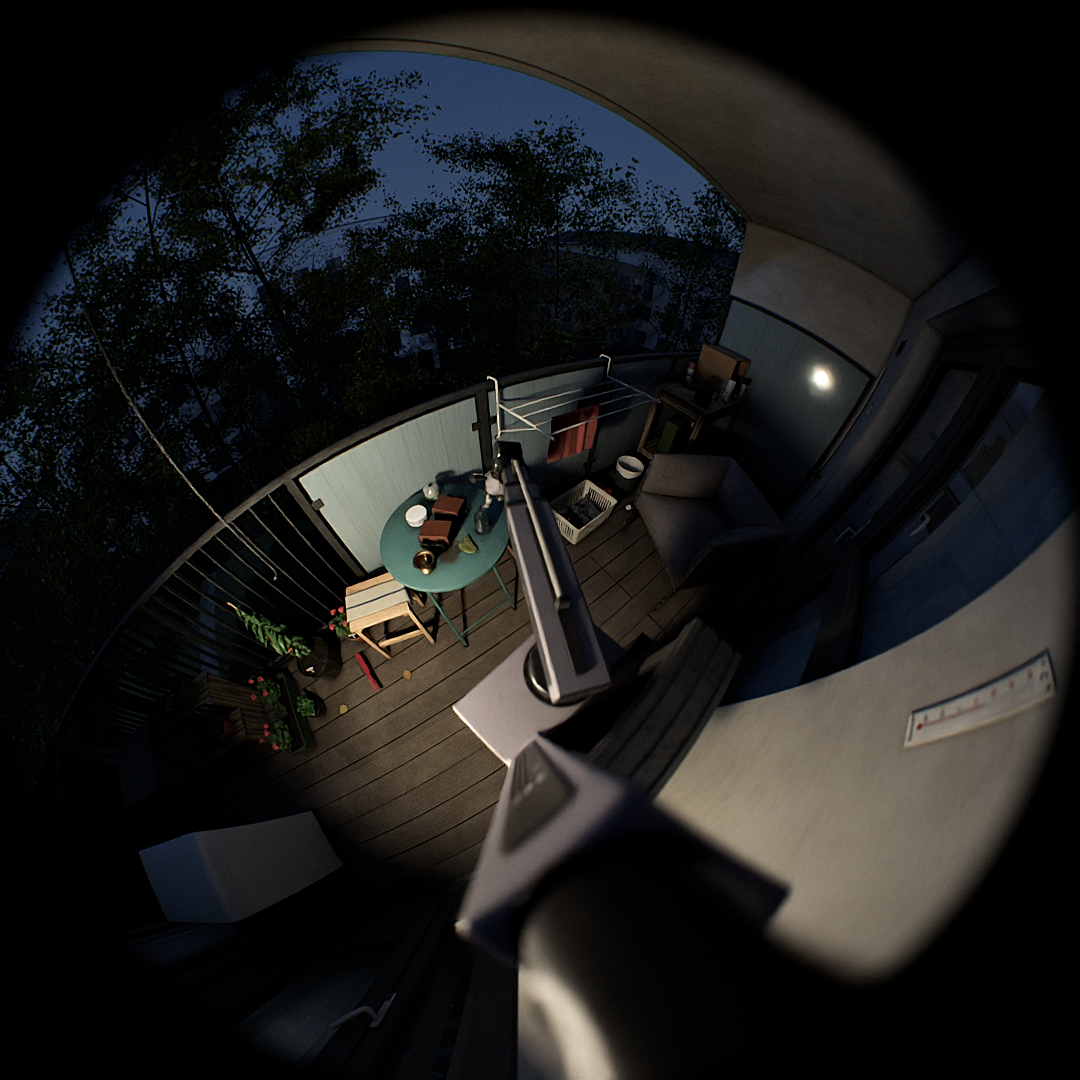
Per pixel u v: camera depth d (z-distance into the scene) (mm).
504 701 530
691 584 1408
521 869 59
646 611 1709
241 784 918
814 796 178
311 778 1072
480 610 1714
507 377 1150
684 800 450
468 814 1076
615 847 53
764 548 1201
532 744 402
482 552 1097
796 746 302
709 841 51
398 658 1533
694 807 399
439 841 975
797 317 1124
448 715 1372
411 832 989
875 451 843
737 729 539
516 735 492
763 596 1709
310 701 1197
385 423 953
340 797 1043
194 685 797
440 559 1078
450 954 419
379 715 1342
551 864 53
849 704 246
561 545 544
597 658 427
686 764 597
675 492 1586
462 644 1596
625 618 1686
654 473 1529
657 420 2278
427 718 1356
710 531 1444
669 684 353
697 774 510
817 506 1449
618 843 54
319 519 1038
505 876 59
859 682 253
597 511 2044
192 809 631
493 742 484
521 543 546
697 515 1496
